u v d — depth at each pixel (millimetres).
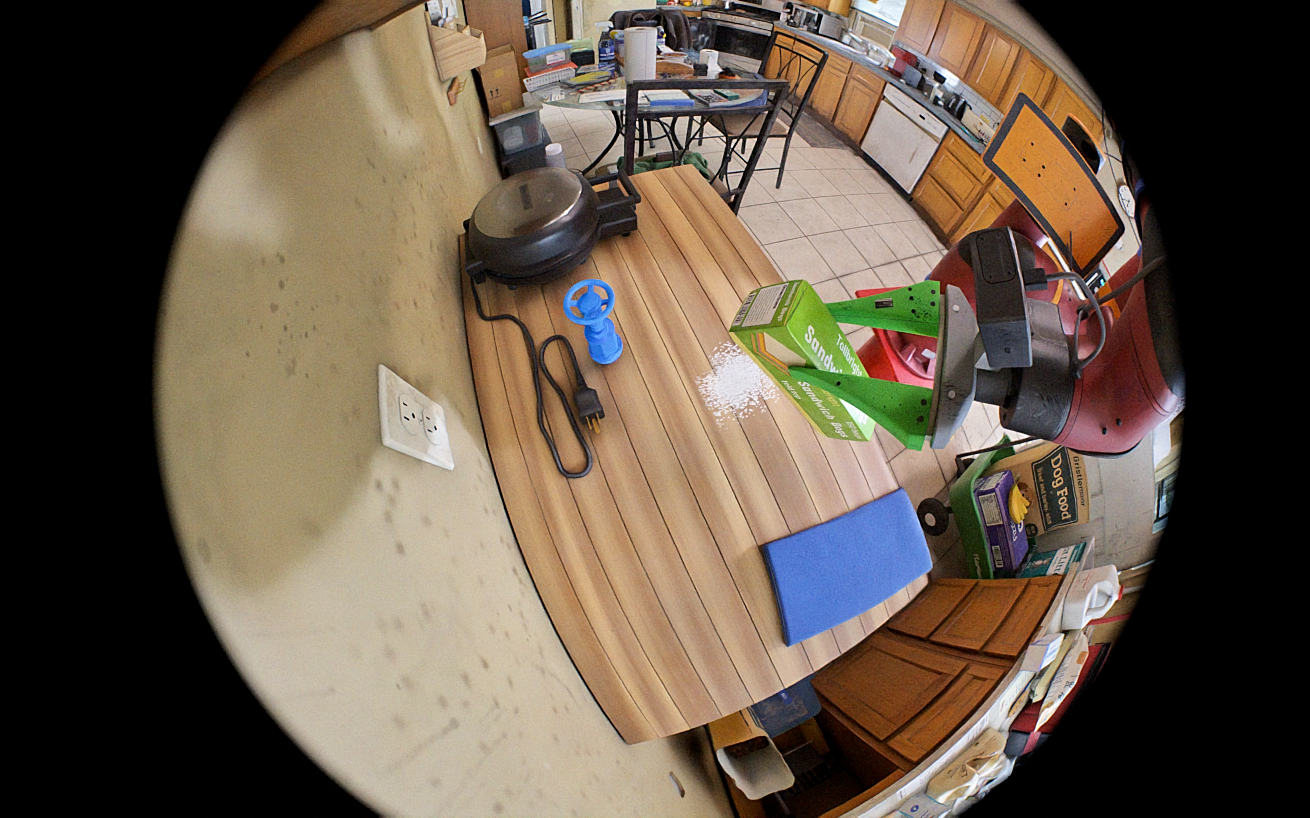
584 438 431
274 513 65
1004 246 107
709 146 2075
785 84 638
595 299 350
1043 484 657
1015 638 344
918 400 200
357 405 172
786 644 339
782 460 432
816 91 2164
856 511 402
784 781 312
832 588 362
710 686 318
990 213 1333
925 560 365
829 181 2034
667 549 387
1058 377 114
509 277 459
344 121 136
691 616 356
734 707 304
